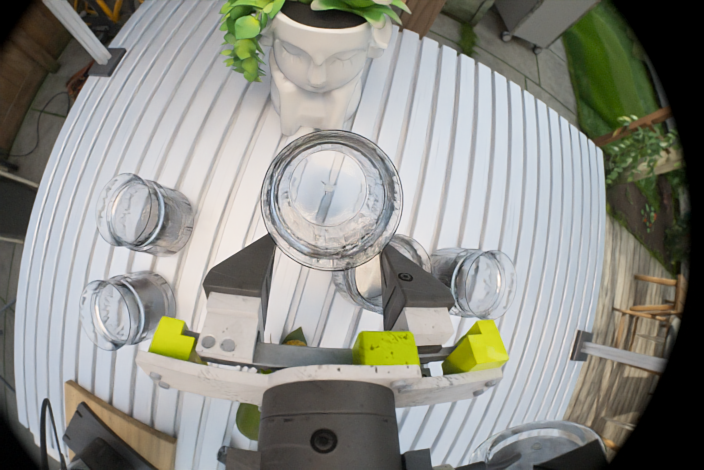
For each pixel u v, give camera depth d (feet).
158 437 0.852
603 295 3.891
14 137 3.155
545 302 1.121
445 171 1.182
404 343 0.313
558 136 1.255
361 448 0.211
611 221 4.125
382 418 0.250
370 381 0.277
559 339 1.109
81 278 0.949
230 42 0.705
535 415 1.068
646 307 3.464
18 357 0.834
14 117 2.977
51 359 0.872
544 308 1.117
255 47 0.667
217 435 0.929
